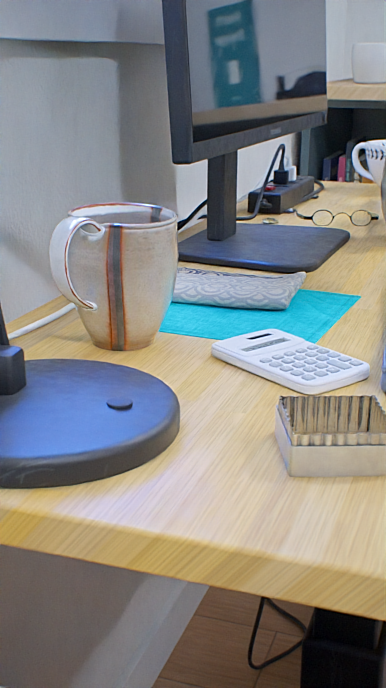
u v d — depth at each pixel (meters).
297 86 1.107
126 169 1.142
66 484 0.483
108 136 1.080
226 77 0.863
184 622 1.564
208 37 0.812
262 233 1.114
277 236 1.096
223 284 0.870
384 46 1.987
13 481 0.478
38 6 0.863
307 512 0.459
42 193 0.939
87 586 1.169
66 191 0.991
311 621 0.604
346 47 2.496
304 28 1.124
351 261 1.016
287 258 0.978
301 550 0.424
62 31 0.914
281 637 1.553
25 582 0.999
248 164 1.690
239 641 1.542
